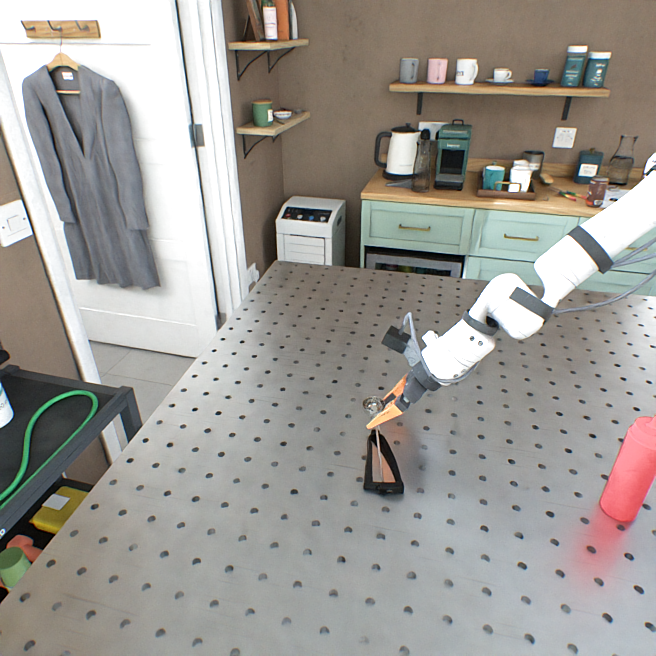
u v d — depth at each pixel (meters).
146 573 0.697
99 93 1.994
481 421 0.959
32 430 0.976
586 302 1.362
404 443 0.910
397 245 2.266
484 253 2.176
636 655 0.605
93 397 1.047
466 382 1.063
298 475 0.847
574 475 0.844
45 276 1.261
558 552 0.722
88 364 1.431
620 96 2.187
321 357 1.144
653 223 0.713
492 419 0.964
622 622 0.638
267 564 0.708
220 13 1.868
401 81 2.267
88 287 2.626
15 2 1.966
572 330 1.239
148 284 2.424
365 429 0.941
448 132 2.069
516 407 0.993
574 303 1.357
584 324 1.263
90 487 1.313
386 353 1.156
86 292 2.648
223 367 1.112
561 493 0.812
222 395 1.029
